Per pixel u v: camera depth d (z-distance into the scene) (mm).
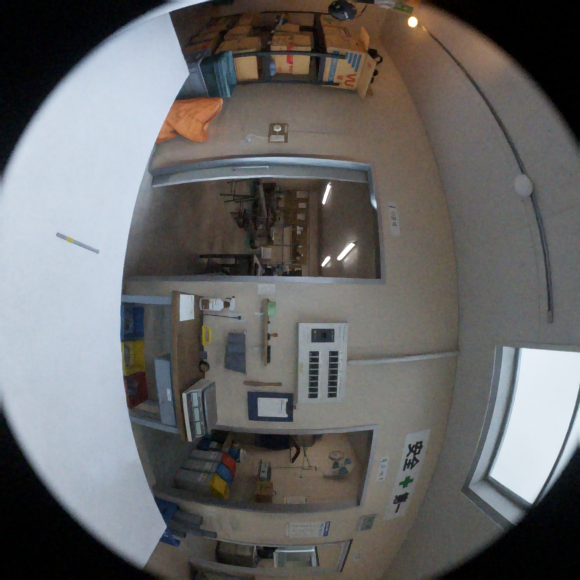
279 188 8182
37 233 219
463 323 1618
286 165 1860
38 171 178
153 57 357
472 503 870
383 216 1736
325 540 1428
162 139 1611
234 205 5369
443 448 1543
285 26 1317
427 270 1713
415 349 1651
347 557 1389
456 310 1696
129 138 445
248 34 1461
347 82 1724
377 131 1827
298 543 1412
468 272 1567
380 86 1921
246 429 1535
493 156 1056
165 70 458
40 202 209
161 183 1801
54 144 193
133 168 512
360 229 3745
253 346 1605
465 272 1607
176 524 1126
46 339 252
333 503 1564
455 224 1700
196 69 1147
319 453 3295
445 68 1136
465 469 1151
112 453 377
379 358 1596
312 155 1753
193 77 1231
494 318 1249
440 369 1645
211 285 1630
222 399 1557
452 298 1703
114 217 475
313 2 1467
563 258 628
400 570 1099
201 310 1563
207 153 1729
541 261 808
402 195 1765
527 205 859
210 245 3852
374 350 1638
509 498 685
